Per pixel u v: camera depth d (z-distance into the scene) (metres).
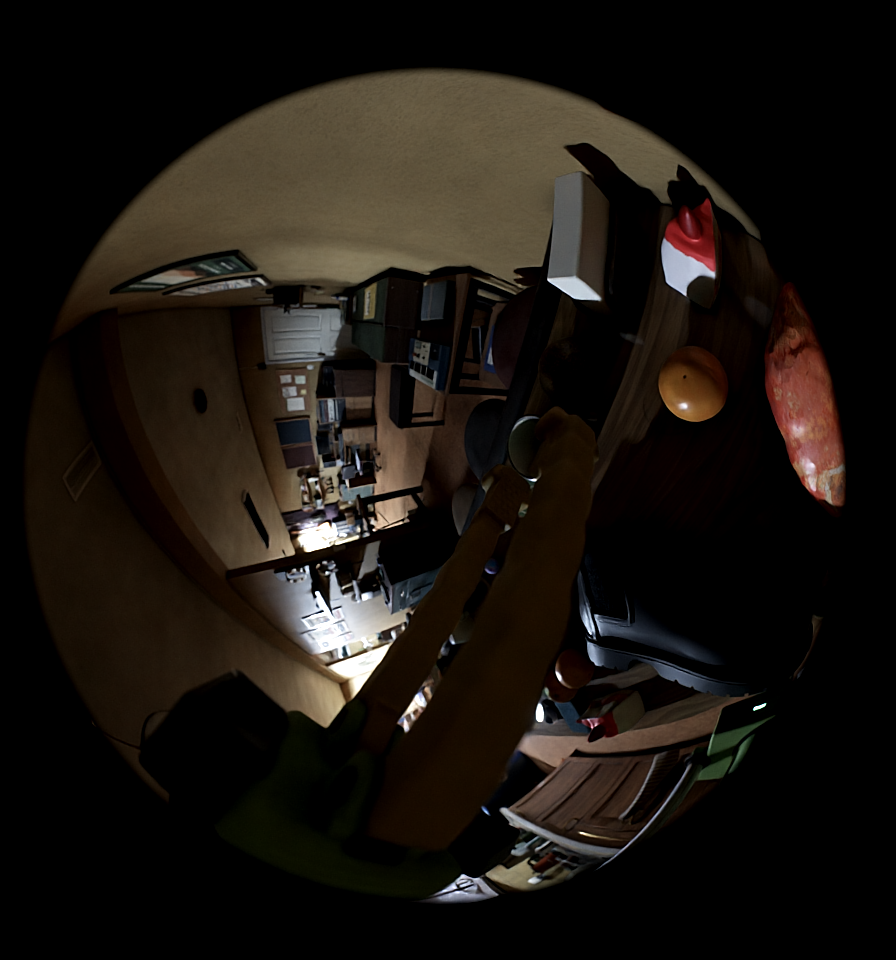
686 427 0.165
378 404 4.305
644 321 0.171
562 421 0.088
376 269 0.864
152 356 0.931
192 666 0.890
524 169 0.130
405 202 0.269
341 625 3.059
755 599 0.071
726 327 0.093
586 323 0.234
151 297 0.491
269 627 2.203
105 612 0.365
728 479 0.130
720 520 0.141
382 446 4.545
